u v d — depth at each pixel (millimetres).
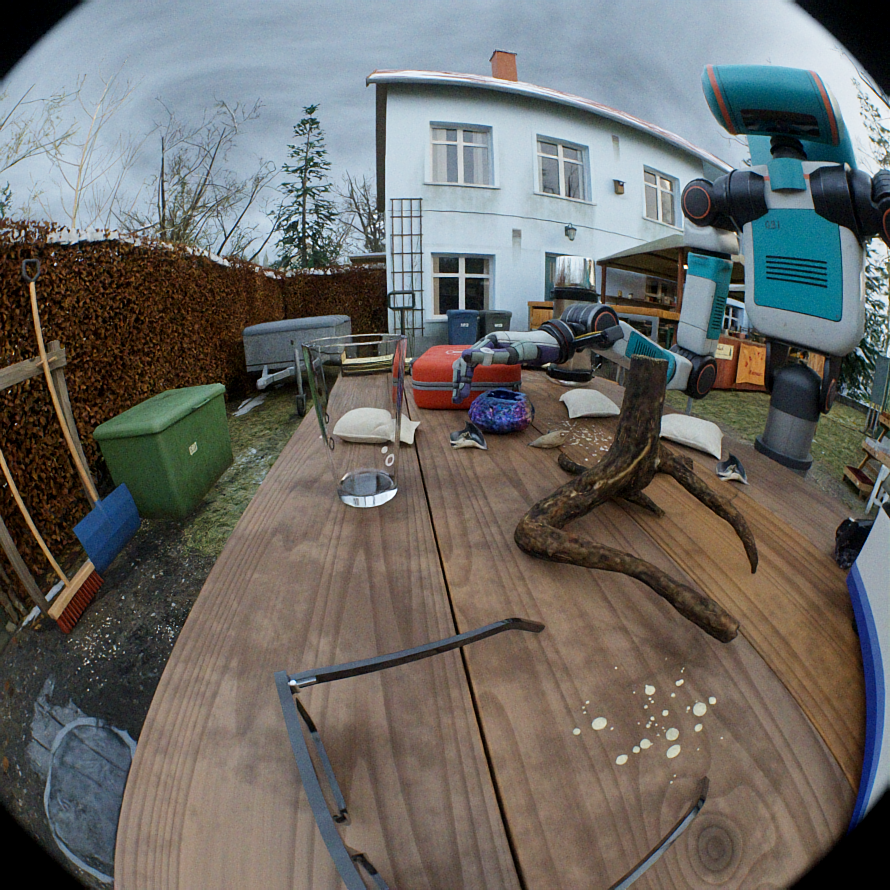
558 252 5573
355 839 70
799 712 74
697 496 219
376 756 110
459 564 234
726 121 232
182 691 121
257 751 102
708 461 372
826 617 120
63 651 591
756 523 241
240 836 59
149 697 604
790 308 307
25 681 371
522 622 160
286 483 343
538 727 121
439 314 5947
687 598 146
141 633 812
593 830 67
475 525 277
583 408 522
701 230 433
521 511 294
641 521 269
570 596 199
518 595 204
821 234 206
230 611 182
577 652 159
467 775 101
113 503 1171
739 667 121
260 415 3140
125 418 1308
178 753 87
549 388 724
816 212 196
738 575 188
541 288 5807
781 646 120
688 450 407
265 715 121
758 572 185
